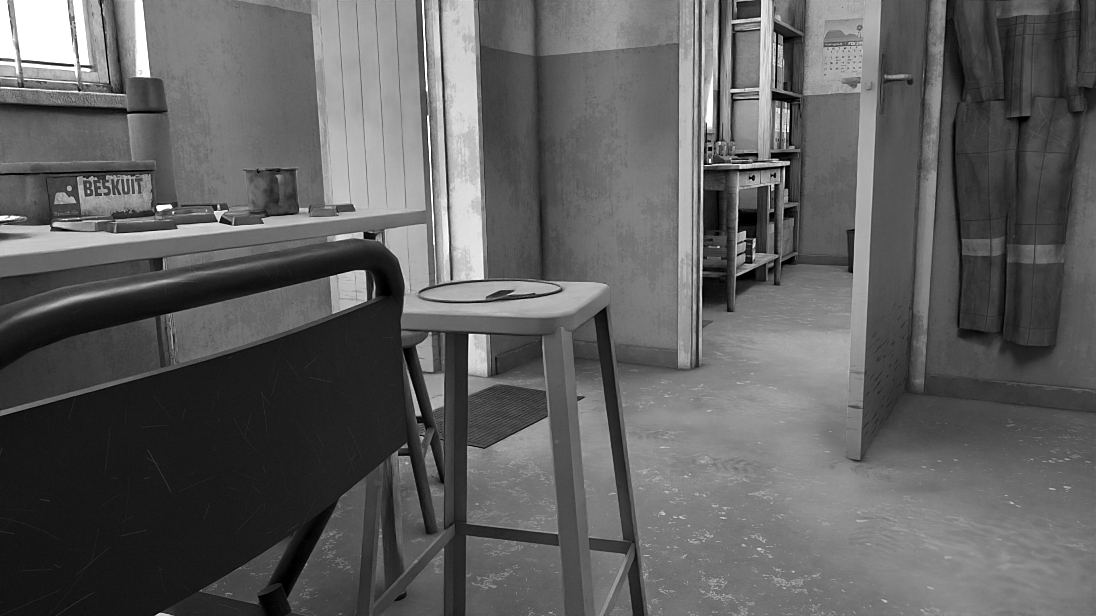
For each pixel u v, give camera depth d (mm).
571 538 1051
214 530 445
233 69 2109
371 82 3238
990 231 2656
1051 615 1518
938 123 2736
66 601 374
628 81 3240
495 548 1828
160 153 1683
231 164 2123
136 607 406
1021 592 1599
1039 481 2126
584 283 1269
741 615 1541
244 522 464
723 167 4343
